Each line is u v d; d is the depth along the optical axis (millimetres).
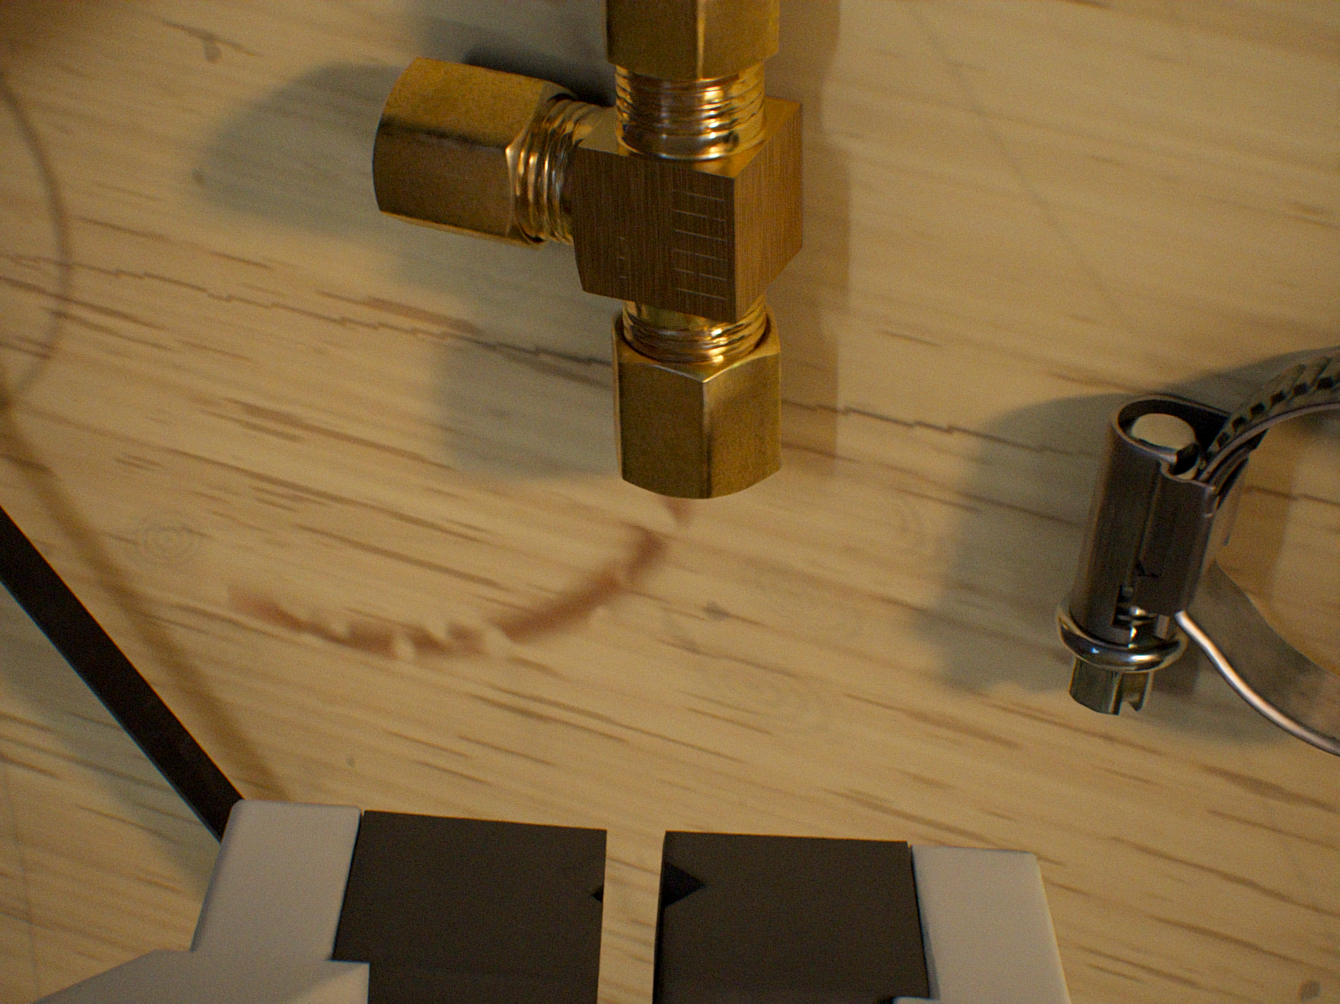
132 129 322
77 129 325
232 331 329
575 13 296
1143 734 308
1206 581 291
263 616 346
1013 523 303
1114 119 279
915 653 314
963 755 318
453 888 141
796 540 313
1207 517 281
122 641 356
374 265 318
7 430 348
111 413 341
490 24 300
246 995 130
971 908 143
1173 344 287
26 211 333
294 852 143
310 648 346
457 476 327
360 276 320
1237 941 315
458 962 135
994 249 290
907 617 313
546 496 323
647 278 289
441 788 348
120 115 322
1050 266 288
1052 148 283
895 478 305
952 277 293
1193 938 317
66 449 346
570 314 312
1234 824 309
